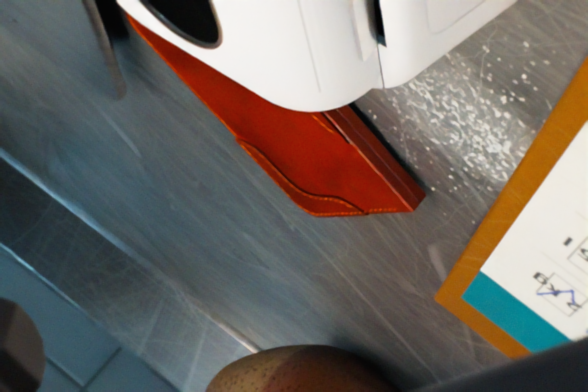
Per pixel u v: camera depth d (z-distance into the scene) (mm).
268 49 220
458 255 419
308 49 218
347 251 503
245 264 646
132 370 833
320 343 671
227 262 672
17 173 878
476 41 296
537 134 307
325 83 228
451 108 334
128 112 568
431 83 331
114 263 841
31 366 118
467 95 322
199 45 240
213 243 659
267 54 222
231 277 695
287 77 227
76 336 847
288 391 586
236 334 810
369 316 559
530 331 415
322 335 653
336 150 388
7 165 881
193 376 800
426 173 382
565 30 266
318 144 394
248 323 766
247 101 405
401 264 469
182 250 729
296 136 401
